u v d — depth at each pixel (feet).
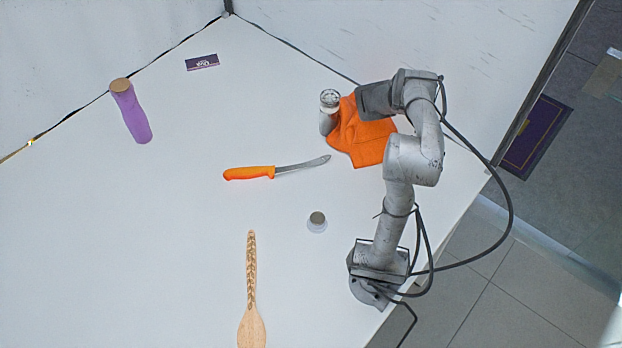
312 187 3.730
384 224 2.459
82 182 3.732
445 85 3.694
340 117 3.997
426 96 2.178
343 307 3.165
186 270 3.307
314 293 3.220
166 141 3.986
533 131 7.493
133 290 3.216
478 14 3.101
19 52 3.471
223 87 4.370
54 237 3.443
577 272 6.087
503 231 6.448
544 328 5.669
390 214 2.341
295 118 4.154
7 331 3.037
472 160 3.905
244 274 3.295
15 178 3.747
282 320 3.109
